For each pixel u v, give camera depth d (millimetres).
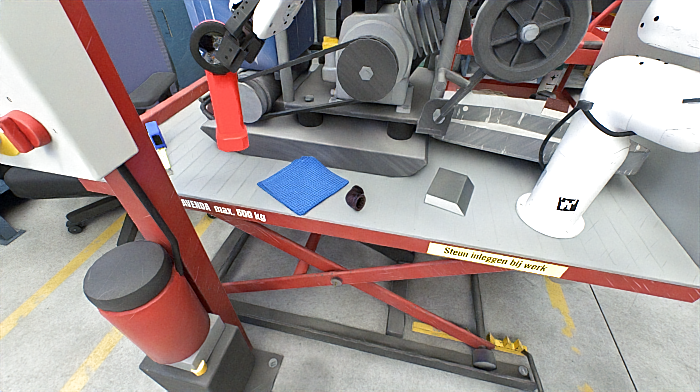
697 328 1107
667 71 390
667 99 381
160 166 496
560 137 815
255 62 669
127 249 518
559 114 949
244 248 1343
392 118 675
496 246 559
